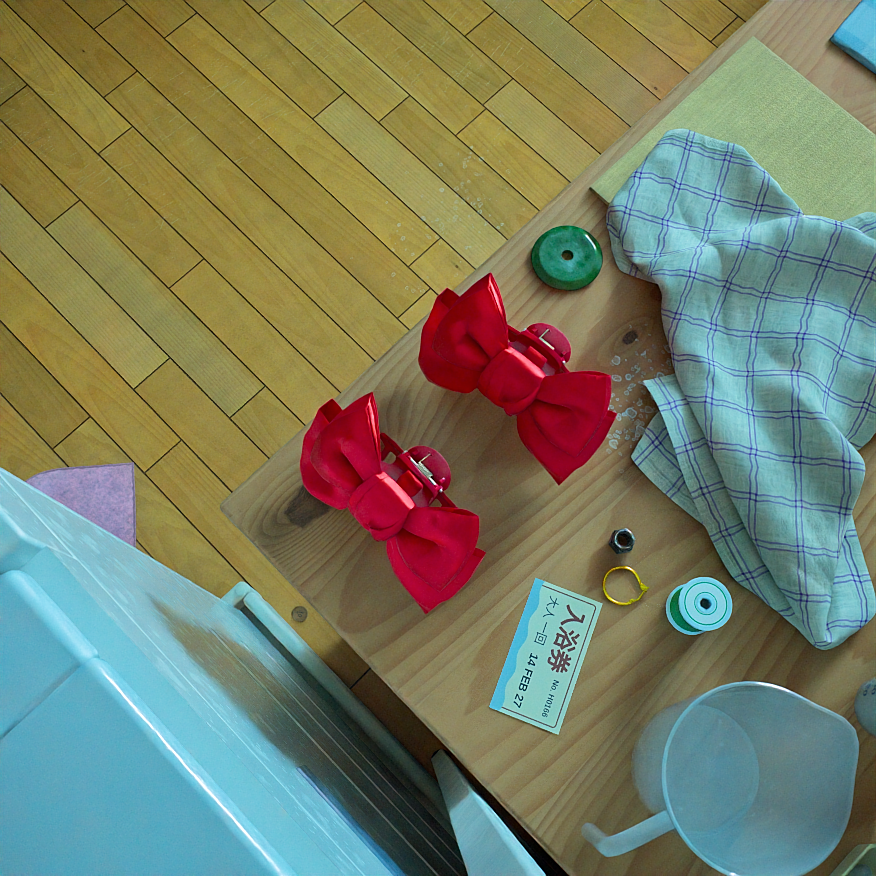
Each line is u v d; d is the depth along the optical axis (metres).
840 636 0.612
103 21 1.730
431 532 0.574
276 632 1.326
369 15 1.743
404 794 1.166
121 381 1.556
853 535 0.645
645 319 0.684
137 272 1.606
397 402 0.664
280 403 1.551
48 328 1.577
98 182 1.647
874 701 0.618
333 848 0.484
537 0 1.757
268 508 0.644
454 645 0.623
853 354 0.660
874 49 0.740
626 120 1.696
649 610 0.631
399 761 1.285
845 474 0.624
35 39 1.718
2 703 0.445
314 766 0.675
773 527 0.619
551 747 0.608
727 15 1.756
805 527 0.621
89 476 1.513
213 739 0.465
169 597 0.757
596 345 0.678
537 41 1.735
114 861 0.428
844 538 0.644
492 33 1.738
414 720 1.429
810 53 0.743
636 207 0.690
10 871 0.426
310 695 1.148
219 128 1.678
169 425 1.539
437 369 0.644
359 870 0.499
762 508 0.623
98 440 1.530
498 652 0.622
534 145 1.680
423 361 0.652
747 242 0.662
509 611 0.629
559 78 1.716
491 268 0.692
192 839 0.431
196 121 1.681
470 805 0.551
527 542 0.641
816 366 0.648
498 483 0.651
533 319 0.682
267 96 1.696
